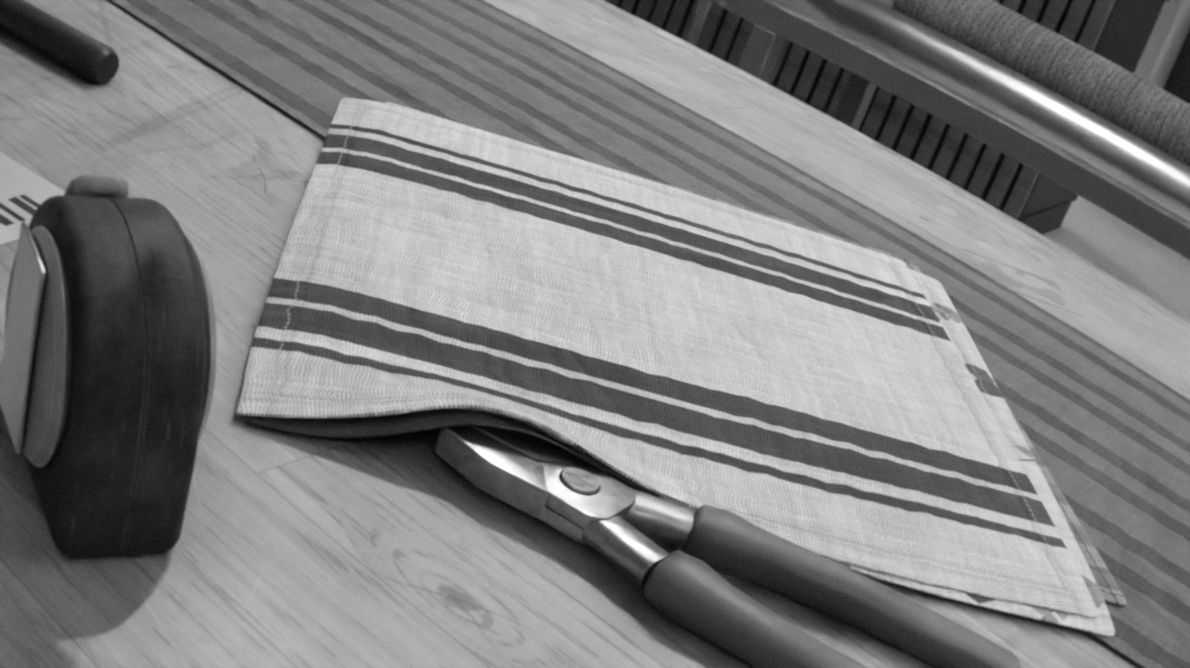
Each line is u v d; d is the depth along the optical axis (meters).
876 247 0.674
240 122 0.548
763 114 0.835
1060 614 0.412
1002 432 0.515
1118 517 0.495
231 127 0.541
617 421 0.424
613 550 0.356
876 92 4.210
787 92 4.360
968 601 0.404
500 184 0.563
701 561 0.354
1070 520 0.475
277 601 0.307
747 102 0.847
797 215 0.674
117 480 0.283
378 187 0.520
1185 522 0.513
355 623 0.310
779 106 0.867
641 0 4.596
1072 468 0.520
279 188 0.504
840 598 0.371
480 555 0.350
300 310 0.419
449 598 0.330
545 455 0.377
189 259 0.293
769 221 0.637
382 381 0.393
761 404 0.466
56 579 0.284
